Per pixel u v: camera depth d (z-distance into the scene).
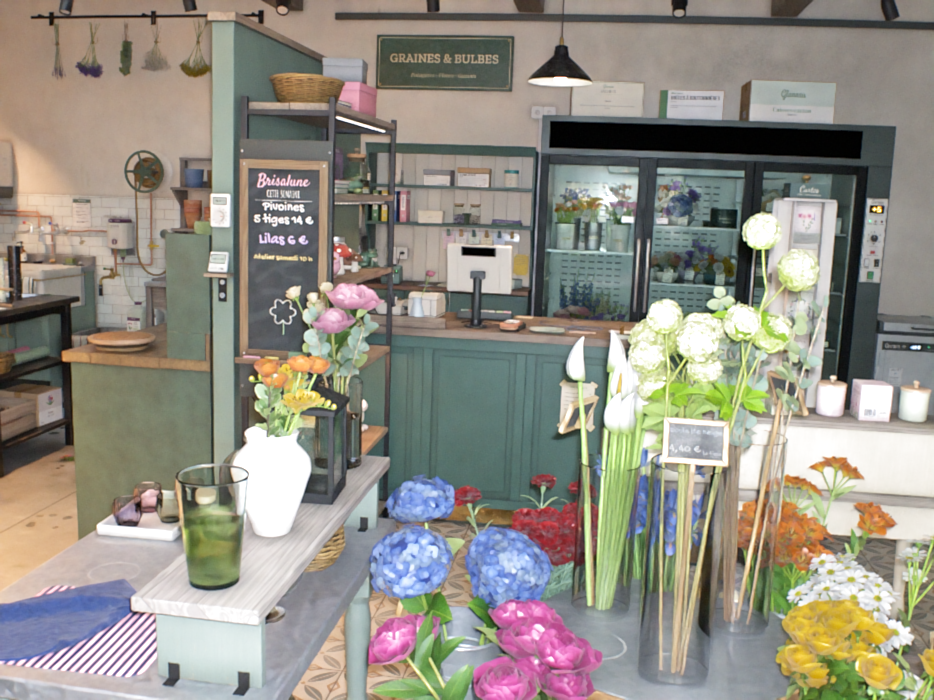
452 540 2.142
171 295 3.370
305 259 3.241
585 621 1.980
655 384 1.732
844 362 5.645
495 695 1.464
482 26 6.428
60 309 5.232
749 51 6.187
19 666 1.504
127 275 7.116
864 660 1.427
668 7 6.221
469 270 4.369
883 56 6.061
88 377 3.484
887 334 5.788
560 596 2.102
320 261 3.230
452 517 4.386
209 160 6.799
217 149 3.236
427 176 6.426
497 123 6.518
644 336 1.733
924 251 6.215
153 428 3.476
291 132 3.803
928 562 4.066
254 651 1.462
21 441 4.924
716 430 1.613
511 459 4.315
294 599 1.807
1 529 4.058
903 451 2.455
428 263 6.719
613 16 6.264
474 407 4.297
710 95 5.739
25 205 7.157
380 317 4.291
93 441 3.524
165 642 1.485
